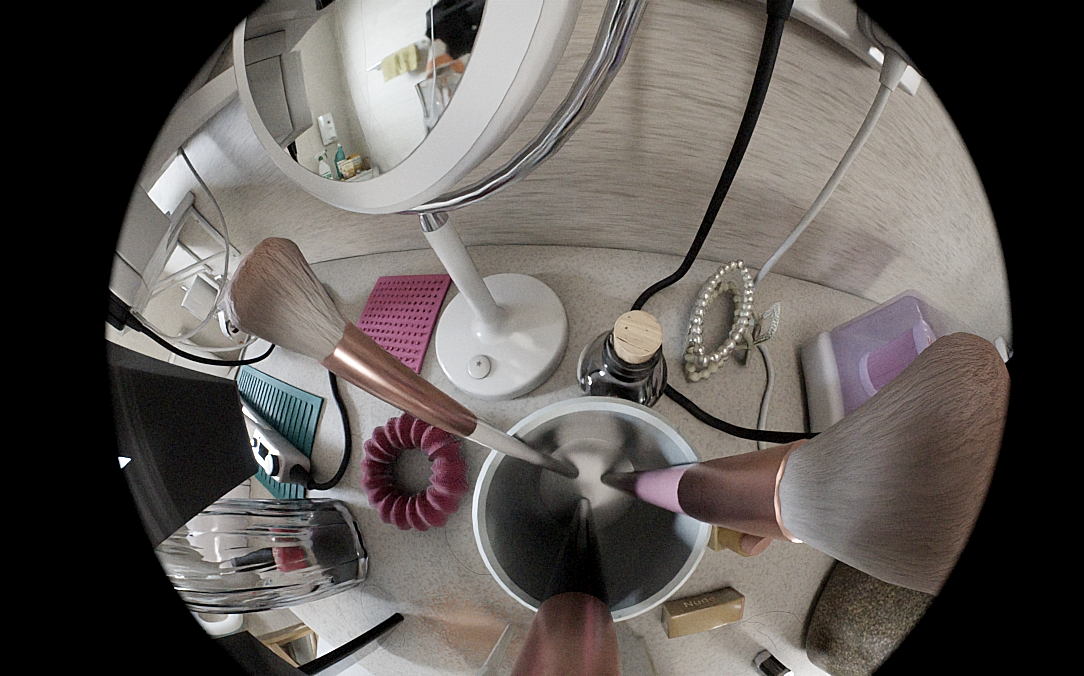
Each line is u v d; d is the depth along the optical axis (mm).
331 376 189
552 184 173
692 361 164
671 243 208
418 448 151
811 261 175
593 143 138
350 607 107
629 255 217
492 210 201
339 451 166
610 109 115
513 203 193
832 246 150
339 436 171
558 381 178
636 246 219
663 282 186
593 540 76
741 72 71
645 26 64
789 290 191
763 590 99
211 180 96
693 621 88
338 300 234
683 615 91
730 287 185
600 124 125
